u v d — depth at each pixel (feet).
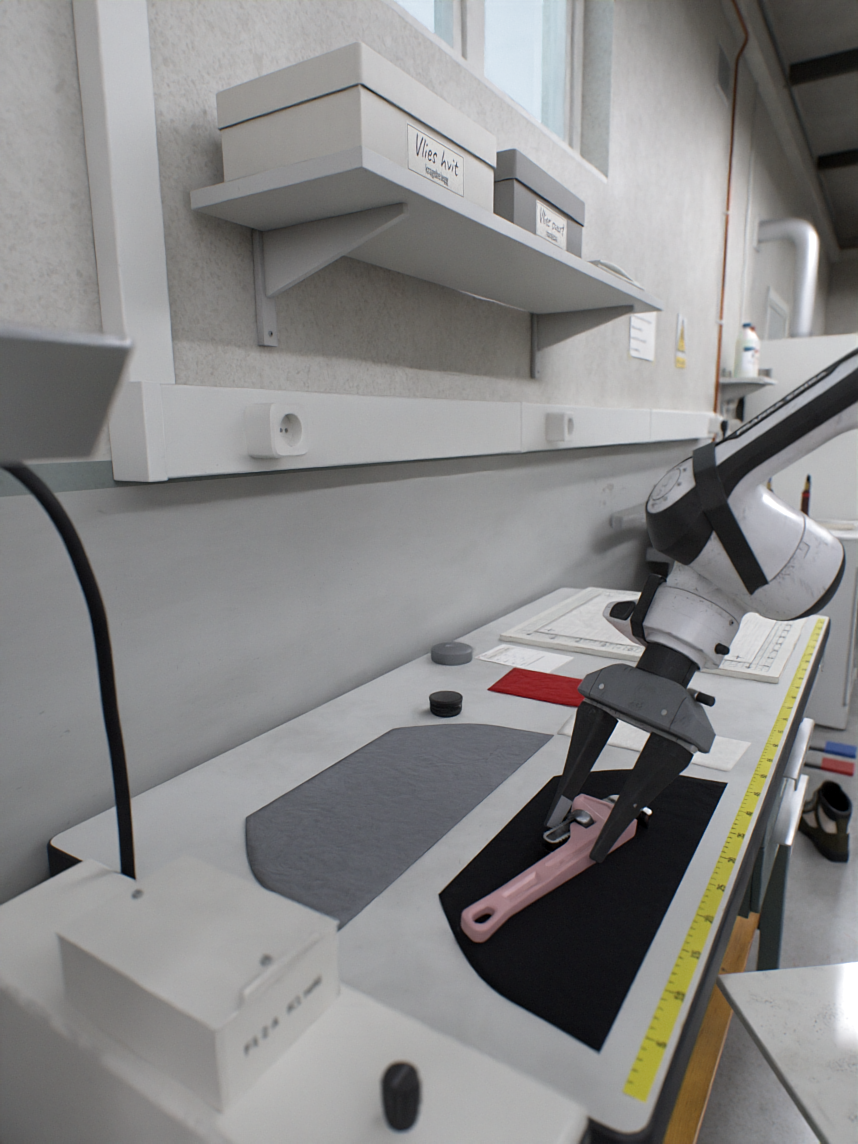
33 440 0.892
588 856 2.237
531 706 3.581
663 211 7.943
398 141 2.606
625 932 1.969
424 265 3.737
